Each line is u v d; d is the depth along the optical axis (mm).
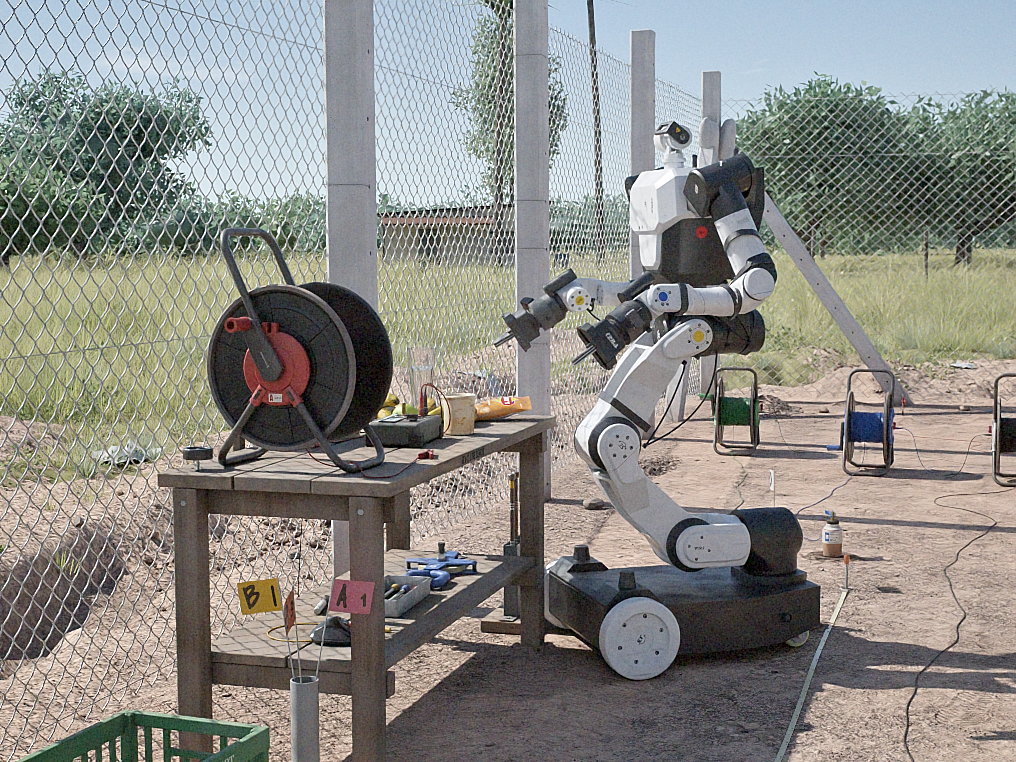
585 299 4278
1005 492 6689
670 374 4029
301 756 2928
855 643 4198
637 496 4036
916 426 9067
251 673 3170
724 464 7564
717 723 3509
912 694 3716
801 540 4199
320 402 3101
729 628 3970
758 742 3374
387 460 3295
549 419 4063
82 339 14867
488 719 3545
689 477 7154
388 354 3215
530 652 4113
